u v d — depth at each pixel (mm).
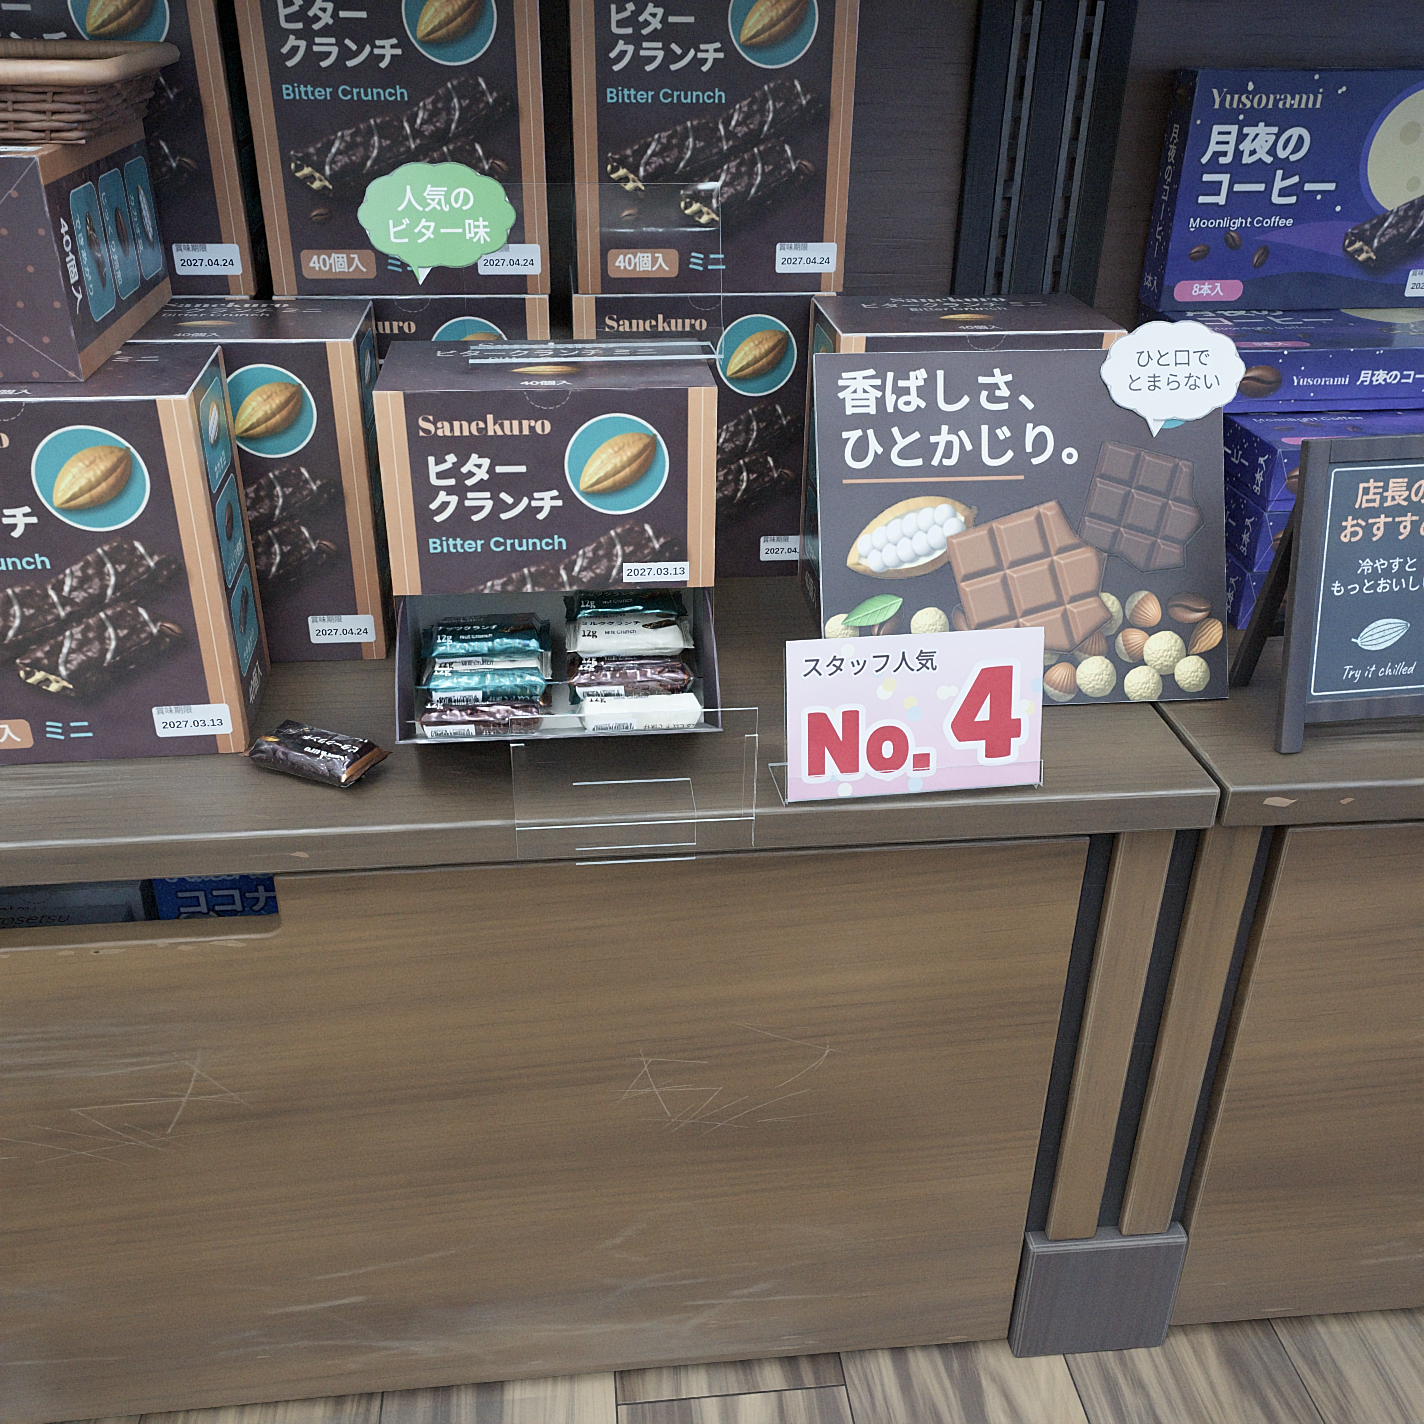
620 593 812
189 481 674
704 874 750
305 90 798
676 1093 822
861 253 992
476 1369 916
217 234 829
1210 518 808
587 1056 802
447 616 834
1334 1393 942
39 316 656
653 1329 916
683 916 762
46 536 677
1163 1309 949
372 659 847
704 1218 873
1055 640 801
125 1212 820
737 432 918
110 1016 753
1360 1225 940
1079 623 802
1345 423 889
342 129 809
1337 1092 879
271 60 789
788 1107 837
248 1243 842
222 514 721
